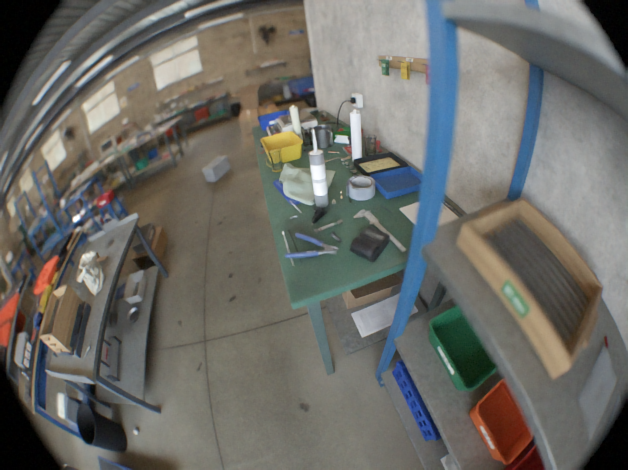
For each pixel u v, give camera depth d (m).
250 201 2.499
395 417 0.907
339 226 0.784
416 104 0.845
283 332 1.365
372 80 1.092
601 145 0.162
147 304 1.376
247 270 1.770
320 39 1.503
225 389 1.088
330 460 0.774
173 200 2.847
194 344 1.309
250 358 1.242
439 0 0.160
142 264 1.929
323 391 1.073
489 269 0.332
